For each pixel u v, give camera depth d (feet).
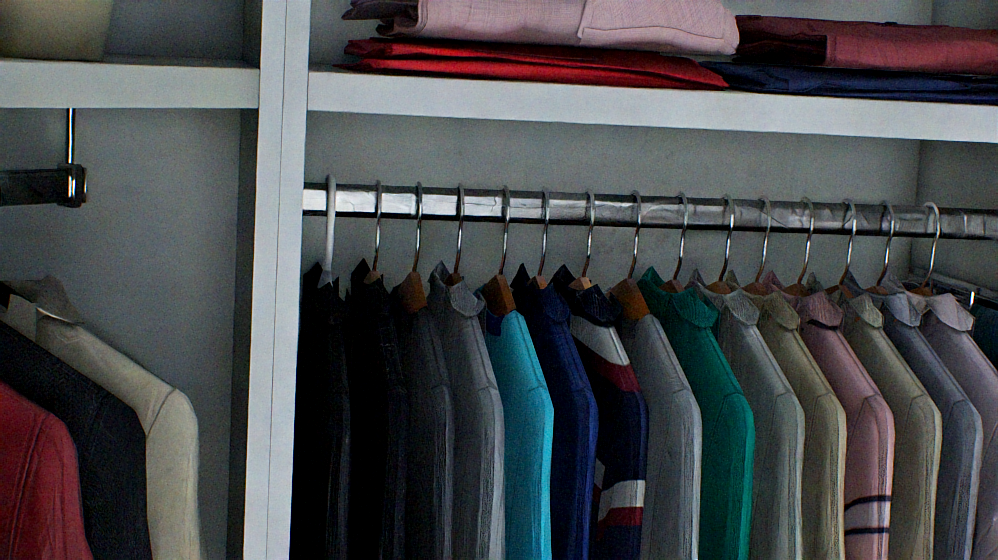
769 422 4.752
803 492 4.801
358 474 5.012
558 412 4.768
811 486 4.746
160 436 4.416
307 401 5.188
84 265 5.714
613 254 6.020
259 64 4.337
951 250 5.883
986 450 4.888
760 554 4.803
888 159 6.145
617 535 4.579
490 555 4.456
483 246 5.937
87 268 5.717
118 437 4.247
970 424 4.711
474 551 4.484
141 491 4.259
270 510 4.447
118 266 5.734
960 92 4.742
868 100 4.573
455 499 4.773
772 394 4.729
